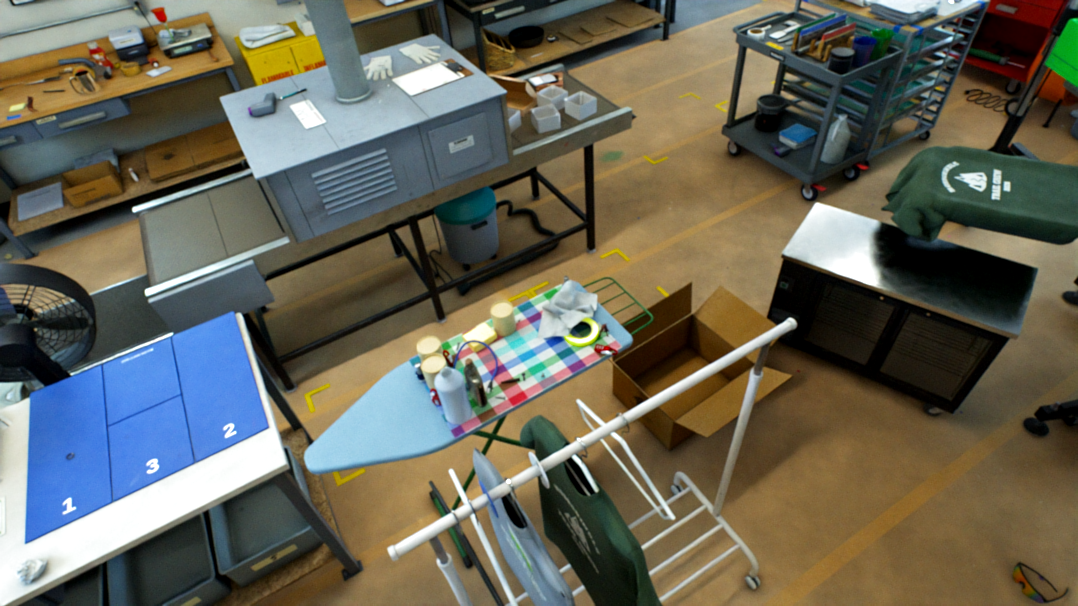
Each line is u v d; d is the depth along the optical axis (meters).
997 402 2.752
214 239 2.685
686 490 2.387
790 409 2.812
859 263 2.548
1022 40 4.682
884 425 2.716
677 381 2.971
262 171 2.348
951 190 2.431
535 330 2.116
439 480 2.704
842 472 2.576
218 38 4.300
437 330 3.354
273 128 2.589
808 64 3.395
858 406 2.794
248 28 4.174
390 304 3.532
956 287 2.408
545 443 1.599
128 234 4.249
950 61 3.849
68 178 4.252
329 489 2.719
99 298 2.955
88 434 1.921
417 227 2.917
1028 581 2.173
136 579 2.301
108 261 4.048
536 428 1.632
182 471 1.809
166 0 4.254
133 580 2.290
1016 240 3.474
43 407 2.009
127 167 4.513
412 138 2.568
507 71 5.142
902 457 2.602
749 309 2.821
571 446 1.375
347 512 2.634
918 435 2.668
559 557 2.421
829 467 2.596
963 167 2.531
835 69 3.308
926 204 2.398
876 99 3.597
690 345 3.103
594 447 2.756
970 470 2.538
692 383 1.476
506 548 1.824
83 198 4.149
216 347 2.139
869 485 2.526
